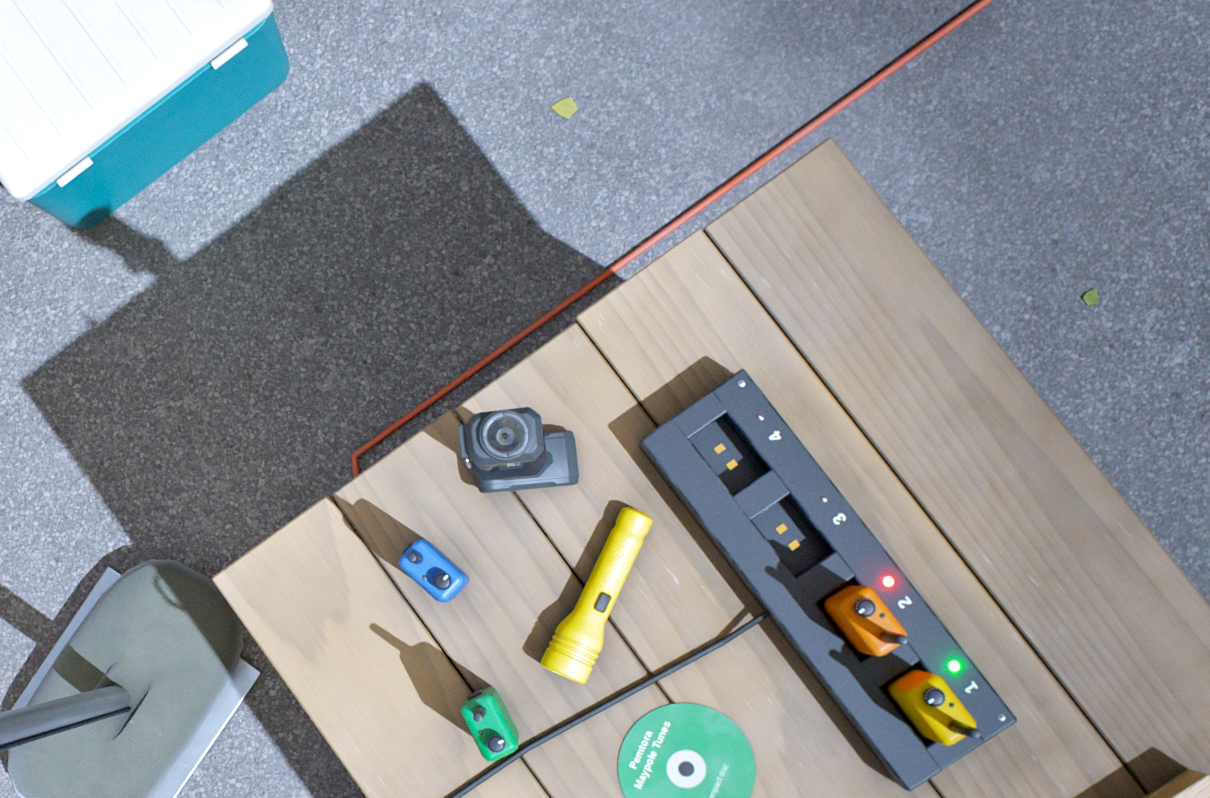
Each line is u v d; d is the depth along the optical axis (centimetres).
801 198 163.6
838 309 162.6
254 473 247.3
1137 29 227.7
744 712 162.8
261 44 227.8
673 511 164.7
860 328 162.2
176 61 219.2
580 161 240.4
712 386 164.5
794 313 163.3
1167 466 225.0
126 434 251.0
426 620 168.6
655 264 165.9
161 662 238.4
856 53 234.2
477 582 167.8
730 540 158.7
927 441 160.7
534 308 240.8
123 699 235.0
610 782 164.8
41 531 252.8
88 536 251.5
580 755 165.4
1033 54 230.0
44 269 254.2
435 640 169.8
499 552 167.6
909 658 155.5
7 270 255.3
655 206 238.3
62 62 221.7
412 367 243.7
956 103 231.5
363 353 245.0
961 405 160.3
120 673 238.3
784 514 161.5
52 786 240.9
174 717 237.4
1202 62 226.1
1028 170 229.5
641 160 238.9
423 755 168.2
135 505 250.3
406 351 243.9
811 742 161.6
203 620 238.7
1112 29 228.3
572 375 166.9
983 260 230.2
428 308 243.6
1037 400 159.0
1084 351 227.4
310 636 170.7
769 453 158.4
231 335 248.7
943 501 160.2
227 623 239.2
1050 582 158.2
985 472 159.6
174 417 249.8
